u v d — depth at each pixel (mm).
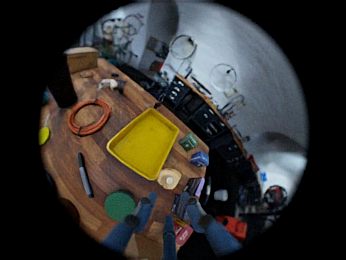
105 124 207
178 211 153
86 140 143
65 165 68
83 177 89
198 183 222
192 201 69
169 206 182
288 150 757
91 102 188
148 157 246
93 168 126
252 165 1866
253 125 1601
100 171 135
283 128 762
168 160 285
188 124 2066
